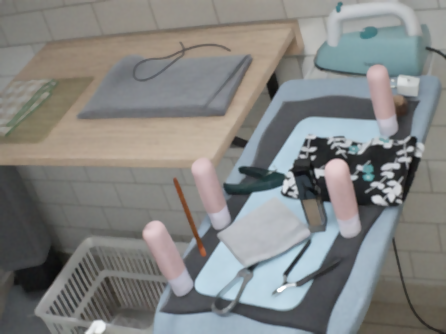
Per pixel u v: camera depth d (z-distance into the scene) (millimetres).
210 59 1911
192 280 1386
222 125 1705
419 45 1646
